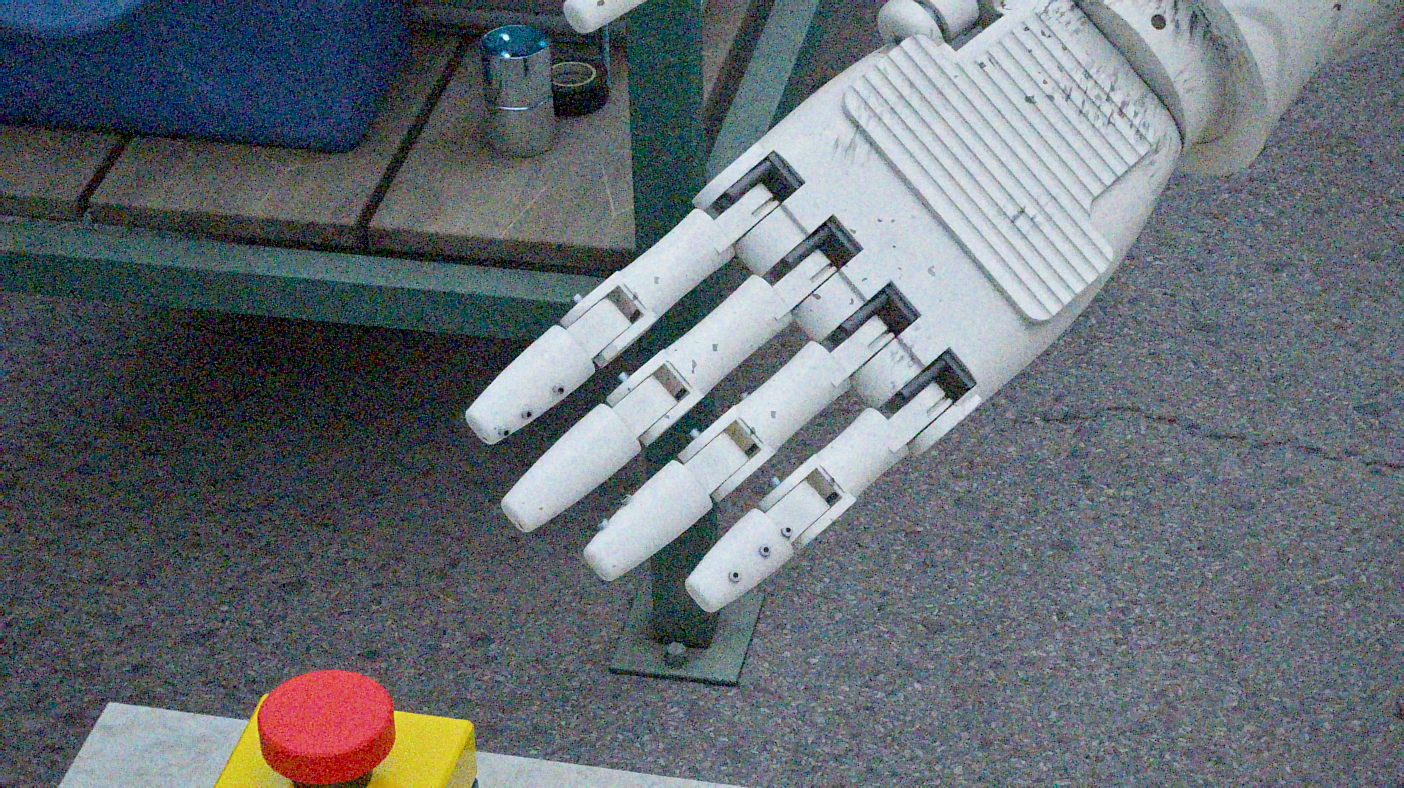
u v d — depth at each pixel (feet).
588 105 7.743
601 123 7.721
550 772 3.584
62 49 7.642
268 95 7.583
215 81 7.592
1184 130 2.611
